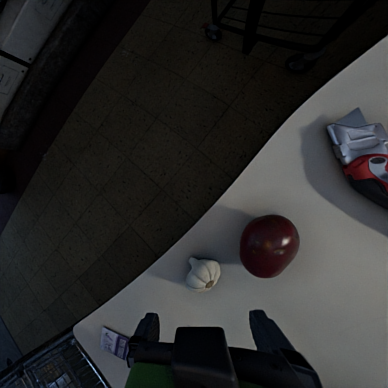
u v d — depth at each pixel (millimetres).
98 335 425
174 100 1171
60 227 1669
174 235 1164
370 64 209
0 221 2186
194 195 1107
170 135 1190
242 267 276
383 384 204
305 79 791
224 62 988
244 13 923
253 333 153
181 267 334
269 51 864
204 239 315
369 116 207
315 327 226
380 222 201
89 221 1509
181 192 1150
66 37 1439
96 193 1480
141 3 1277
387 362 202
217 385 86
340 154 208
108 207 1423
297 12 815
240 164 964
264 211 263
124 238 1349
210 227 310
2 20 1192
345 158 206
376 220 203
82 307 1531
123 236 1353
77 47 1562
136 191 1310
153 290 360
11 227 2062
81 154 1563
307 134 232
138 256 1288
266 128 883
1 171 1931
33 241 1860
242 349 114
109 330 403
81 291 1539
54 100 1749
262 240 213
